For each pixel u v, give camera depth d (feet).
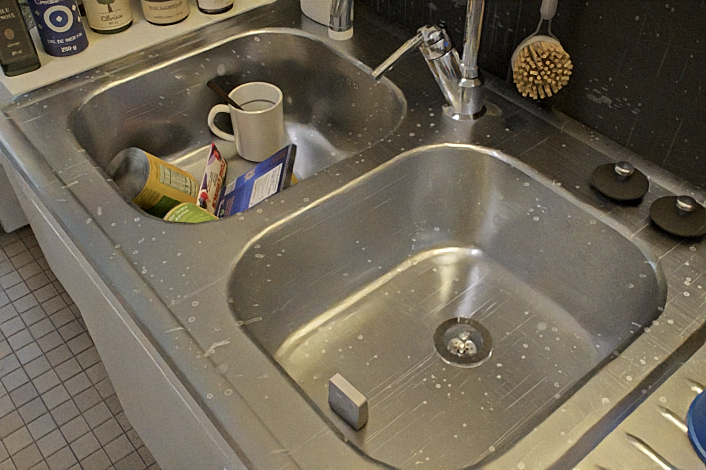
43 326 5.752
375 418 2.545
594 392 2.016
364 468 1.861
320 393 2.622
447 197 3.002
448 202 3.018
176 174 3.140
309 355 2.745
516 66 2.696
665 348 2.122
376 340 2.793
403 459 2.431
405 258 3.079
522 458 1.875
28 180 2.771
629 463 1.880
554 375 2.666
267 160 3.068
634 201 2.589
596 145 2.819
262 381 2.057
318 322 2.848
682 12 2.385
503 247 3.003
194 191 3.227
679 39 2.437
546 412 1.975
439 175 2.928
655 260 2.381
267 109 3.393
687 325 2.182
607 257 2.585
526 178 2.743
